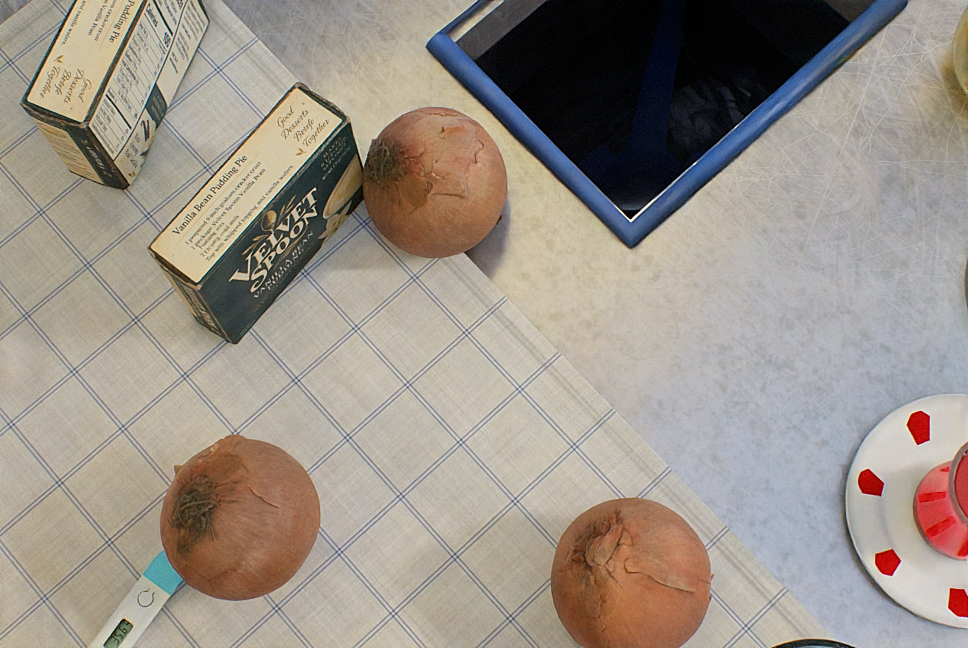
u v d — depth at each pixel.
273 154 0.690
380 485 0.733
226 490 0.663
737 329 0.756
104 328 0.758
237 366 0.752
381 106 0.794
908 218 0.772
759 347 0.753
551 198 0.777
